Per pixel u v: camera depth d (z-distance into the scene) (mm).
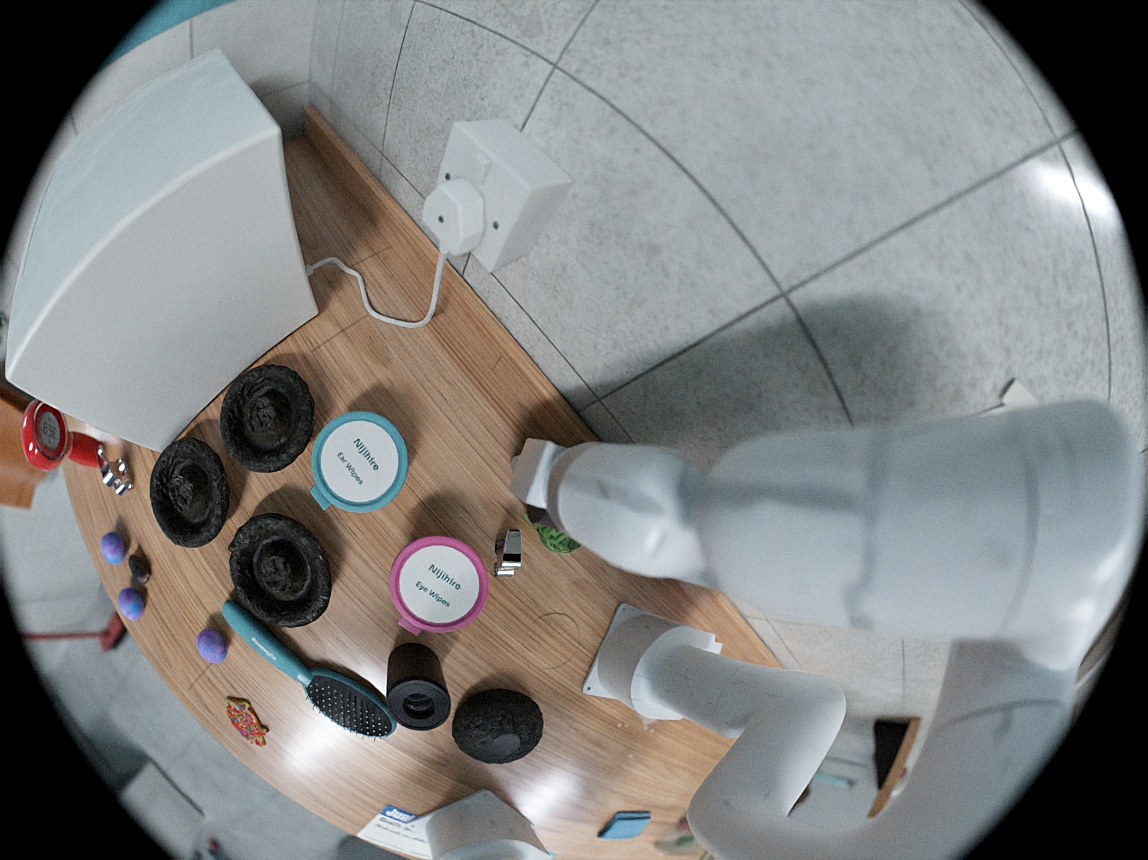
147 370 115
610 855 238
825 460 90
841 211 103
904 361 119
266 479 244
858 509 73
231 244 132
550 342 317
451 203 177
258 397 238
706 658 270
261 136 90
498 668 300
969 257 63
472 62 148
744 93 93
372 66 183
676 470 168
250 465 211
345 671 228
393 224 326
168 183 56
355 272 327
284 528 215
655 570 166
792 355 171
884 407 141
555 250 239
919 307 99
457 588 259
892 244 93
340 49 173
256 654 184
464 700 272
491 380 386
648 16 82
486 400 377
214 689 136
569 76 132
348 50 172
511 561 305
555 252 241
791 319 158
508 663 307
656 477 166
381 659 250
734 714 194
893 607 58
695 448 277
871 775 513
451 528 324
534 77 142
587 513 187
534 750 281
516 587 337
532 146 179
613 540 167
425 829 173
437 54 151
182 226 84
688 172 142
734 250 157
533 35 116
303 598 215
